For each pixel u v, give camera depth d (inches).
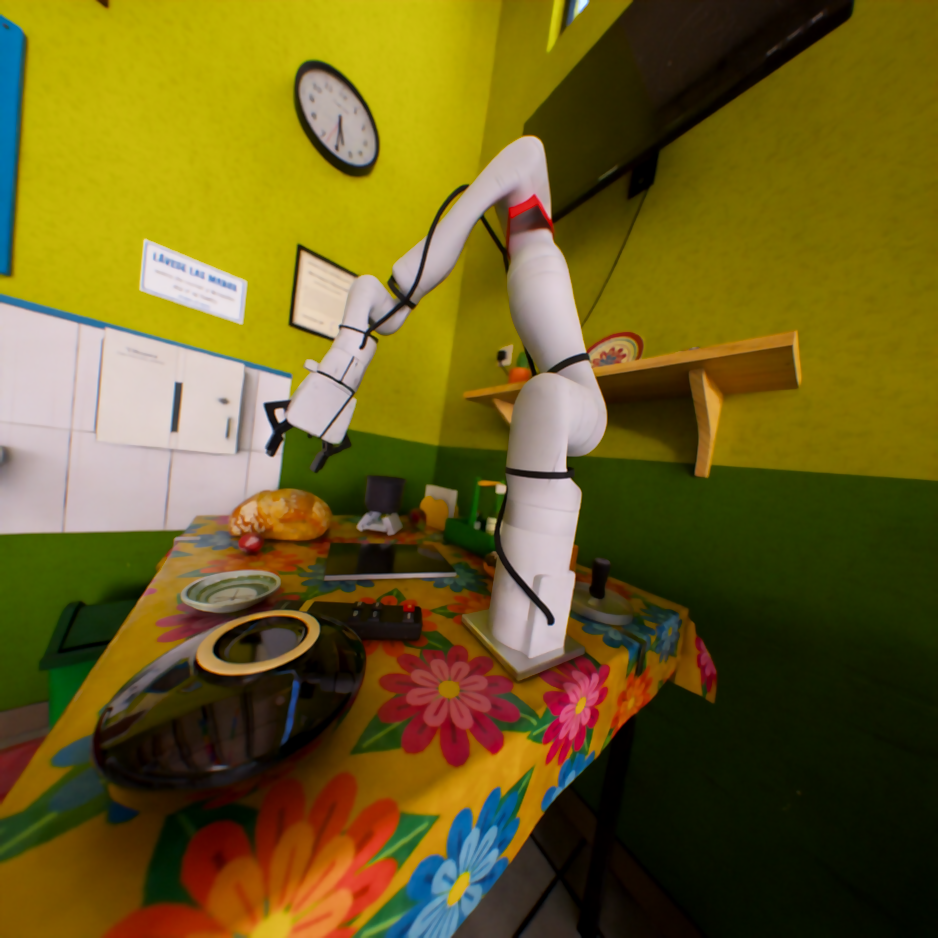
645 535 28.17
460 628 14.61
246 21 35.40
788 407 21.40
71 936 4.53
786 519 20.96
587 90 30.04
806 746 19.36
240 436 40.09
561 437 11.88
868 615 17.92
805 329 21.07
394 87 46.62
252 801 6.52
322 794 6.85
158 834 5.79
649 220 30.52
